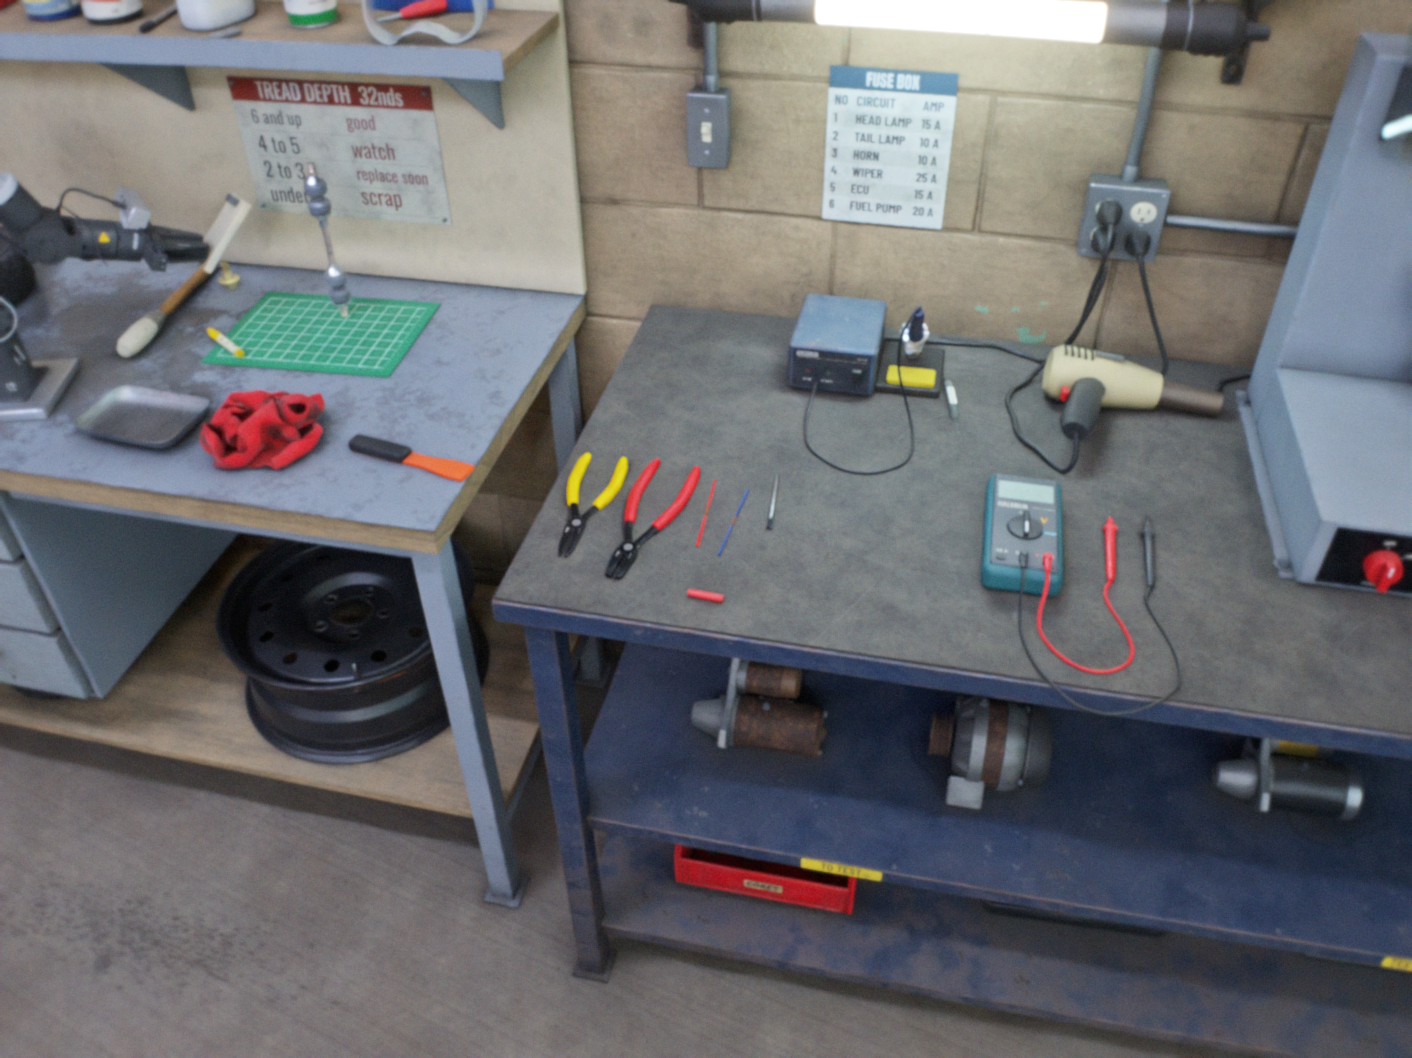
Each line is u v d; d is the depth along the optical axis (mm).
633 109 1641
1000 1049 1744
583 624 1279
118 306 1831
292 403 1498
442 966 1862
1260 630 1235
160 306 1779
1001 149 1560
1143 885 1507
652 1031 1775
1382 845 1545
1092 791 1627
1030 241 1635
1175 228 1573
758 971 1852
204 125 1783
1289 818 1584
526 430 2061
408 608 1970
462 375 1652
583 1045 1758
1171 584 1294
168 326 1777
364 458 1498
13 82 1807
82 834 2062
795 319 1766
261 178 1821
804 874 1843
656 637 1266
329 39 1470
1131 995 1678
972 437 1519
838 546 1351
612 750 1696
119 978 1842
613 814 1608
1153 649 1215
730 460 1485
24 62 1780
